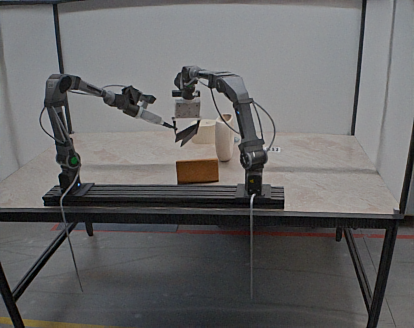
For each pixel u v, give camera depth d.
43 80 1.956
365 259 2.499
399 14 1.452
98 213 1.415
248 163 1.387
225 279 2.280
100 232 2.696
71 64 2.121
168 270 2.336
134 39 2.070
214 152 2.001
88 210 1.426
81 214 1.417
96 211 1.420
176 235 2.690
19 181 1.661
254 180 1.411
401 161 1.495
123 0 1.959
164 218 1.430
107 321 1.932
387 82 1.657
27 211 1.411
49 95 1.259
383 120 1.733
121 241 2.601
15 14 1.605
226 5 1.995
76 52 2.088
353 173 1.802
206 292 2.172
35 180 1.670
